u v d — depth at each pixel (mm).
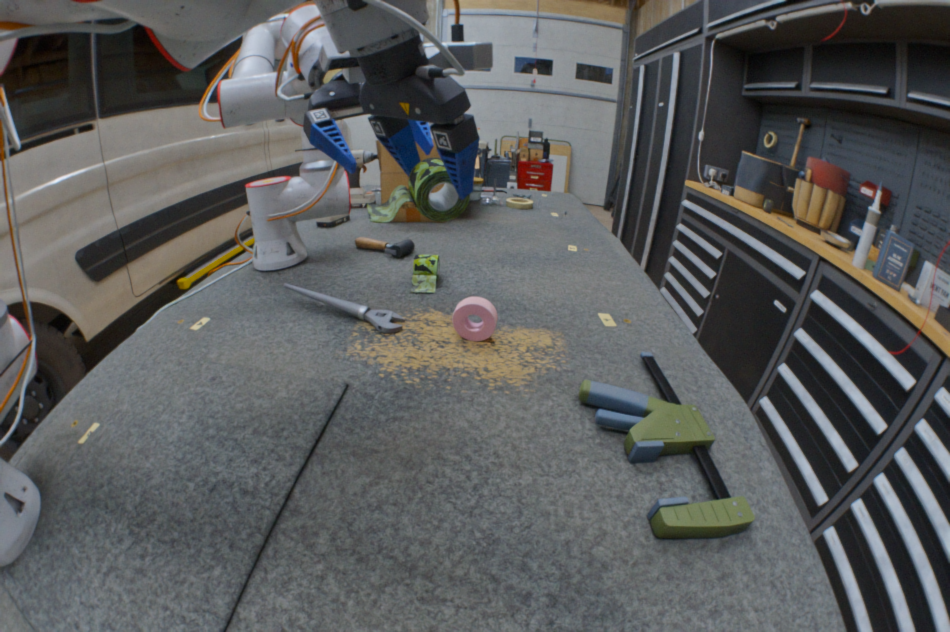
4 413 199
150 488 296
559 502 345
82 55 666
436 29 4306
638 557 287
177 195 1591
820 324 973
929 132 490
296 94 432
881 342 663
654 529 304
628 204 3287
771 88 1355
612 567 281
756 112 1700
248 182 2220
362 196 1370
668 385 483
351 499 338
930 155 526
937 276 500
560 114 4841
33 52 692
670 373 532
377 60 224
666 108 2263
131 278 1379
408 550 297
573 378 519
